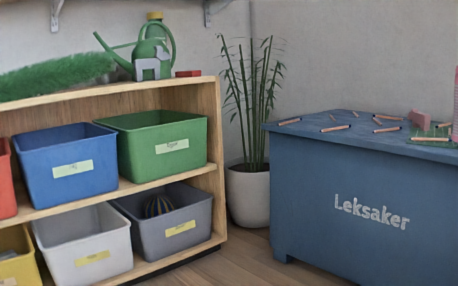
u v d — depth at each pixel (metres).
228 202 1.331
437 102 0.947
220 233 1.131
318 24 1.258
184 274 1.016
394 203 0.712
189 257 1.082
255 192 1.248
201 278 0.994
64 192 0.761
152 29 1.108
